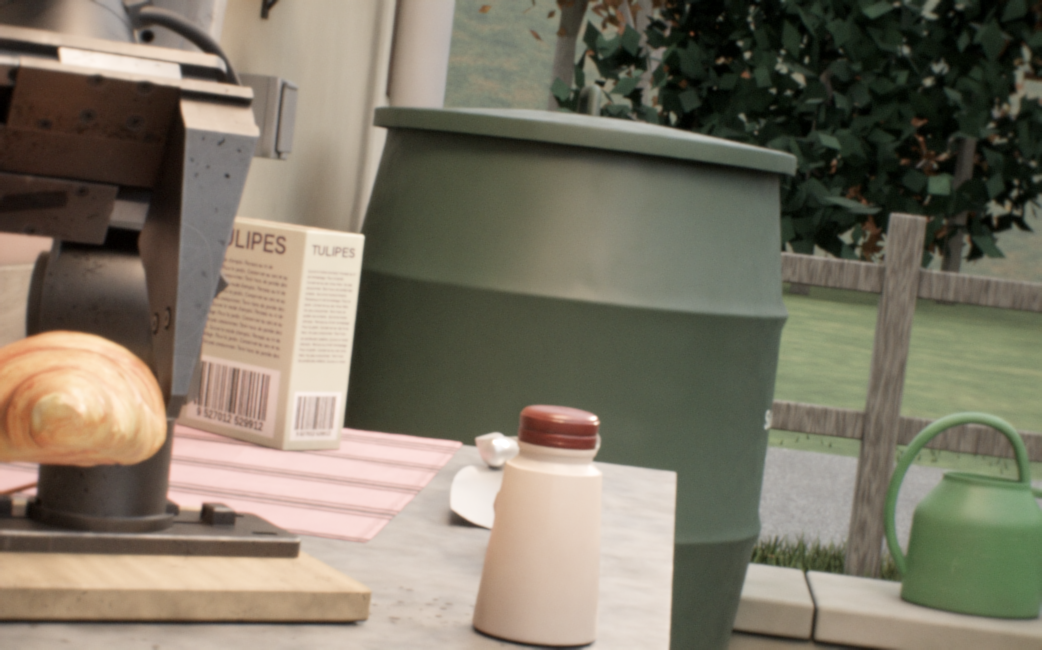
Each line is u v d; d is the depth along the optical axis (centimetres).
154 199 71.9
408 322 250.1
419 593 107.5
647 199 244.9
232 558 101.5
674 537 248.9
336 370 157.0
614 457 244.8
